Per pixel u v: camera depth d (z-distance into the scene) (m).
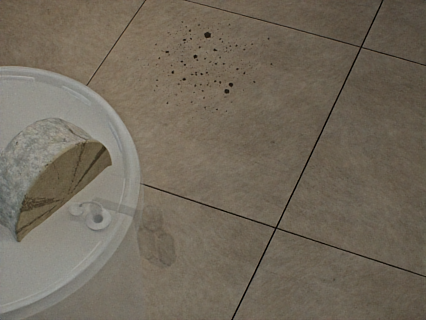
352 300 1.448
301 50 1.770
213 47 1.786
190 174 1.609
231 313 1.446
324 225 1.534
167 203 1.576
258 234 1.530
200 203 1.574
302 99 1.697
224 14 1.839
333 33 1.794
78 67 1.774
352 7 1.834
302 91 1.709
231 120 1.676
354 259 1.492
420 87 1.701
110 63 1.775
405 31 1.788
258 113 1.683
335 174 1.594
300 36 1.793
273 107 1.689
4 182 1.076
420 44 1.766
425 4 1.831
